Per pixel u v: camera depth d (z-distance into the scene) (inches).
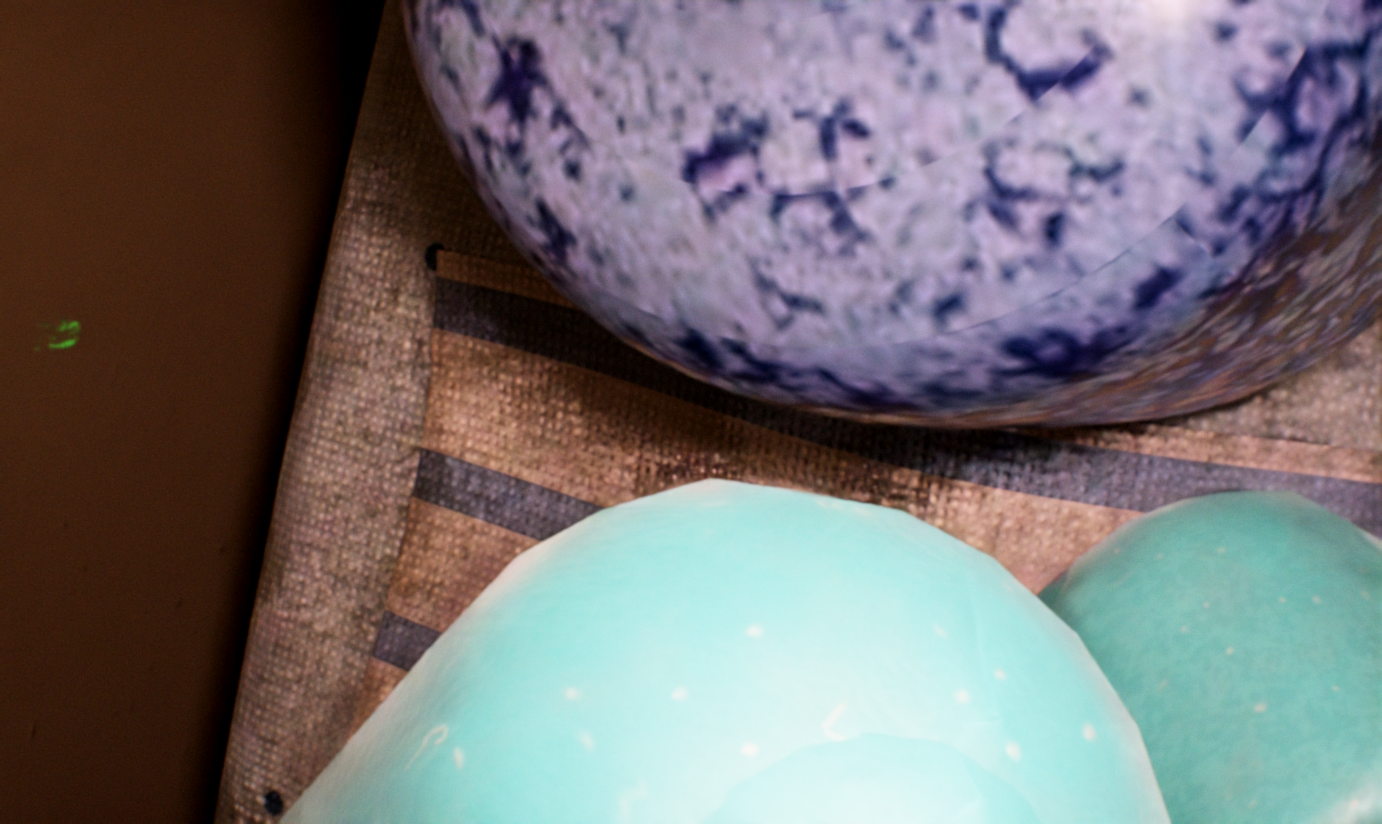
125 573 15.30
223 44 14.80
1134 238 5.87
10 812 14.76
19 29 13.08
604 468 10.26
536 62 6.57
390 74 11.06
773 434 9.81
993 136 5.84
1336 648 3.04
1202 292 6.06
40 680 14.75
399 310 10.97
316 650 11.19
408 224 10.96
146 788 16.07
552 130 6.59
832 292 6.20
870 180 6.02
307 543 11.24
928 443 9.42
